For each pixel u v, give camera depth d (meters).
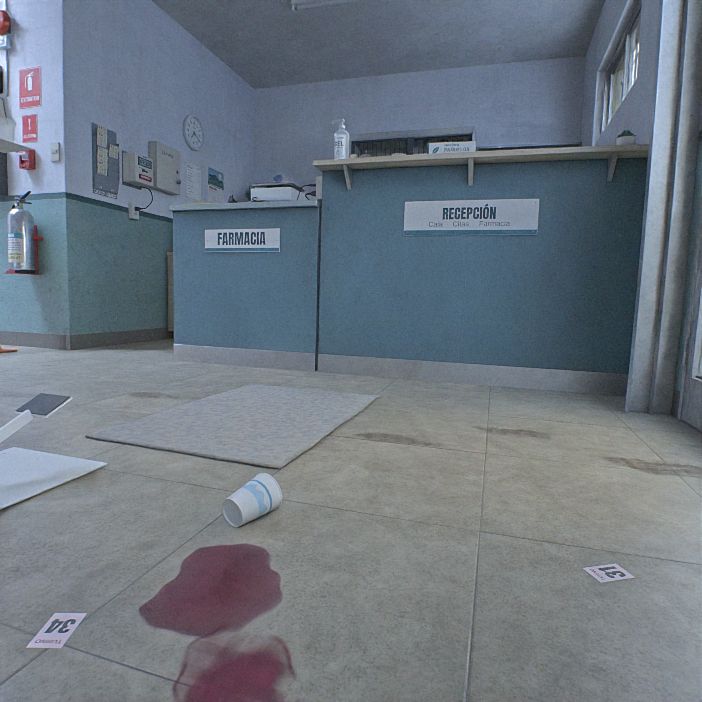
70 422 1.458
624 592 0.672
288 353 2.619
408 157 2.220
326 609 0.622
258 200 2.598
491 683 0.504
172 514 0.877
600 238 2.119
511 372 2.288
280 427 1.462
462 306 2.327
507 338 2.281
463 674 0.517
